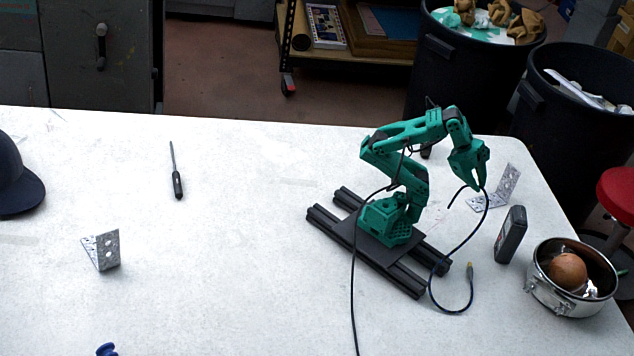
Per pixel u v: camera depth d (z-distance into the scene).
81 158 1.347
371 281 1.203
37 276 1.100
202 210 1.282
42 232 1.177
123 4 2.072
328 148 1.501
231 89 3.359
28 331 1.016
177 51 3.572
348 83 3.579
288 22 3.132
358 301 1.162
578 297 1.157
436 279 1.232
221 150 1.437
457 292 1.214
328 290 1.171
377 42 3.310
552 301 1.165
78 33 2.121
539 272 1.198
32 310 1.047
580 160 2.520
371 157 1.157
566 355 1.137
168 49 3.574
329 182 1.407
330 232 1.270
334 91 3.493
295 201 1.343
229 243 1.224
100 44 2.119
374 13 3.523
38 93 2.250
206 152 1.423
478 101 2.851
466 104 2.864
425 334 1.127
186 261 1.174
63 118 1.441
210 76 3.425
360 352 1.078
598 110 2.347
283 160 1.442
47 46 2.139
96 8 2.072
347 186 1.405
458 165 1.133
